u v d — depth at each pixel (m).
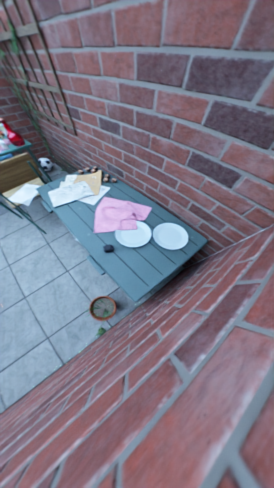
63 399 0.315
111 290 1.082
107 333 0.838
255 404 0.084
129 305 1.026
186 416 0.105
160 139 0.488
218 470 0.068
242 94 0.260
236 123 0.301
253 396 0.089
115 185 0.866
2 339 0.868
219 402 0.099
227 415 0.087
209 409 0.099
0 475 0.187
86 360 0.531
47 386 0.561
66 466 0.131
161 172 0.615
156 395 0.146
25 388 0.739
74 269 1.165
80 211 0.741
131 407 0.153
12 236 1.324
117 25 0.315
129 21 0.294
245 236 0.515
